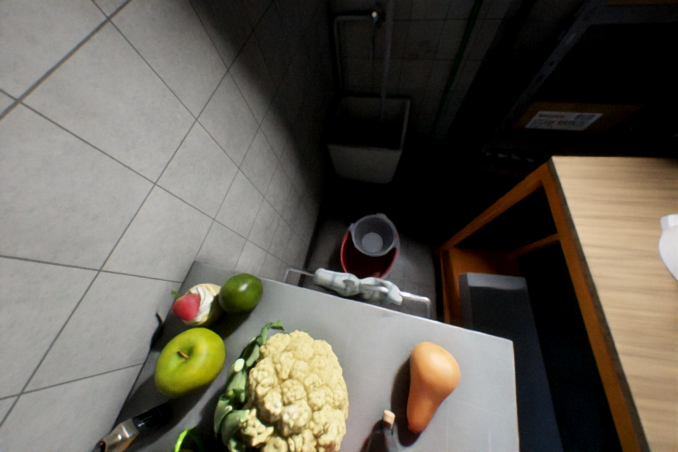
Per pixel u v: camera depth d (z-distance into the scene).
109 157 0.284
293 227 0.957
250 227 0.630
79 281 0.276
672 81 0.724
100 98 0.265
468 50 0.939
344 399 0.267
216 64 0.419
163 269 0.386
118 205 0.303
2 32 0.194
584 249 0.382
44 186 0.234
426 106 1.225
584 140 0.798
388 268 0.986
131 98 0.296
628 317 0.337
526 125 0.814
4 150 0.206
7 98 0.202
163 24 0.318
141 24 0.292
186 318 0.346
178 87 0.355
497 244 1.216
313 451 0.215
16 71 0.204
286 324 0.379
